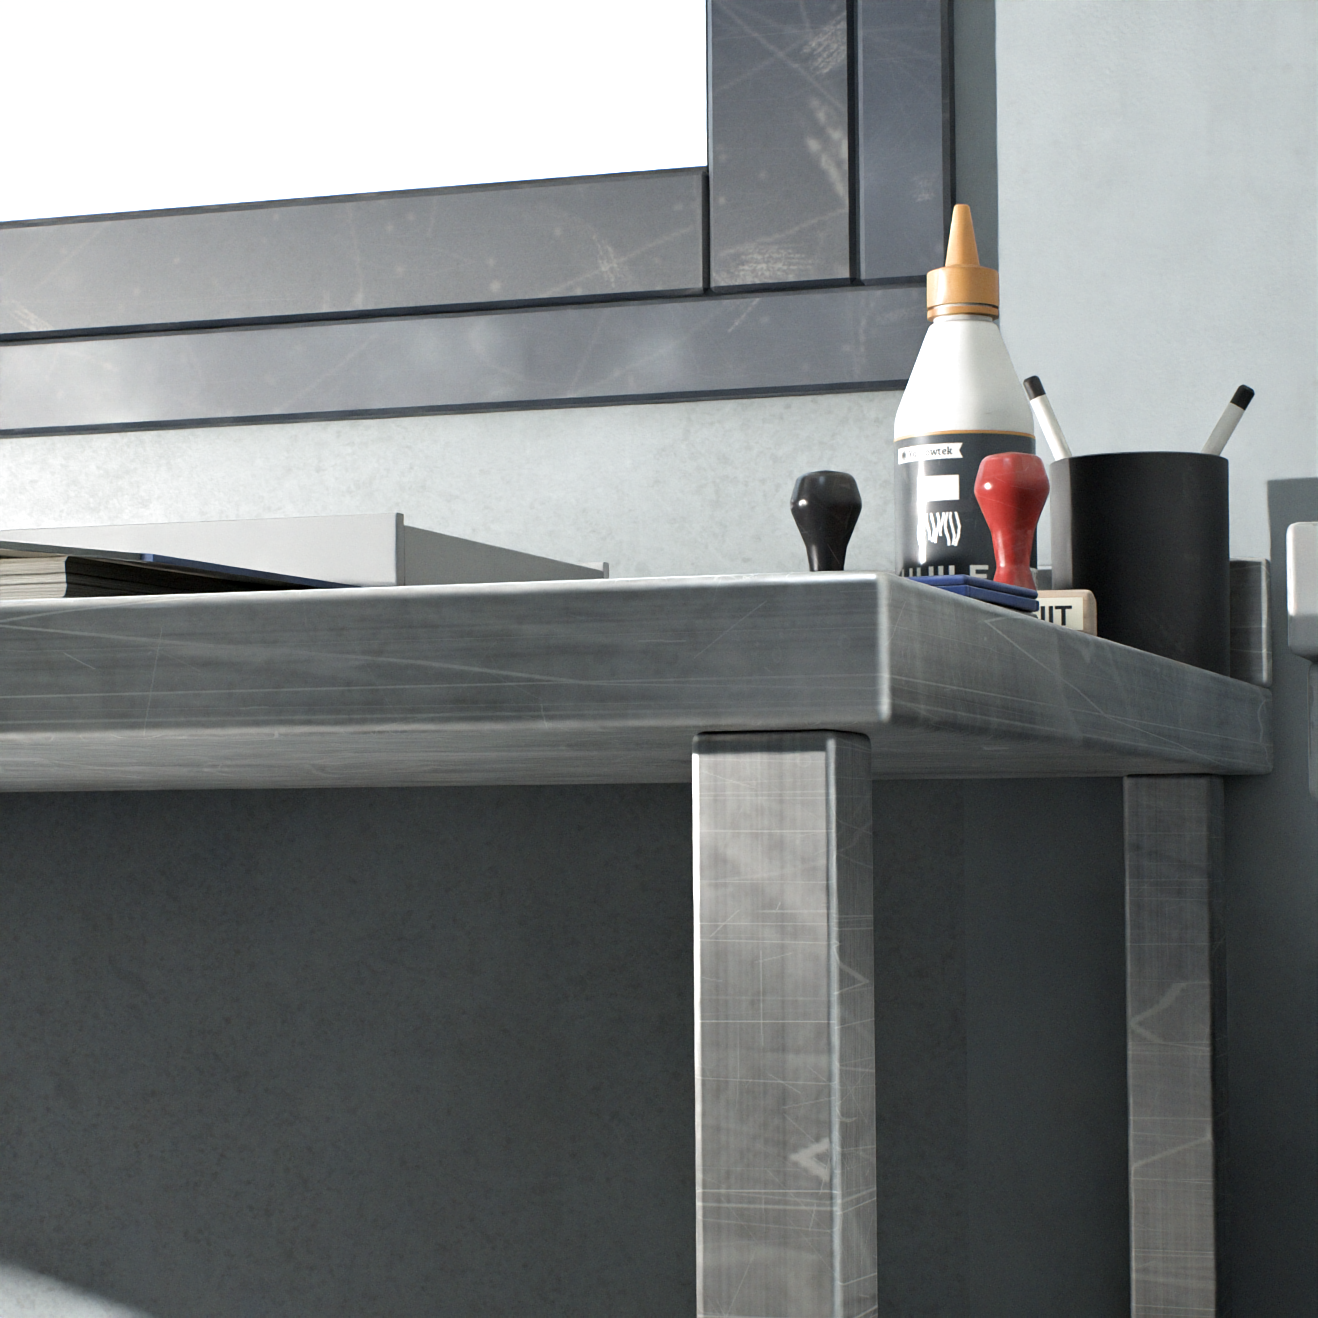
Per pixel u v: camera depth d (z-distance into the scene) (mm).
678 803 1576
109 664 879
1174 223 1510
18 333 1696
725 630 822
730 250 1569
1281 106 1497
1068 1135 1506
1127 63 1521
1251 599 1461
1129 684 1125
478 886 1608
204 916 1656
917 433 1354
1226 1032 1444
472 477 1619
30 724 886
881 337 1538
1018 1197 1512
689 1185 1565
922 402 1355
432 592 850
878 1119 1536
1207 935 1416
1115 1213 1497
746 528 1571
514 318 1600
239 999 1648
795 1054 832
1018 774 1425
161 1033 1661
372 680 853
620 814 1585
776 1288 830
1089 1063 1504
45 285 1691
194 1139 1652
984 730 911
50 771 1232
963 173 1544
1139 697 1143
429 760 1114
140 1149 1662
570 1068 1588
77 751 979
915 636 835
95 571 970
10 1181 1685
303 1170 1632
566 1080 1588
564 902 1593
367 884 1628
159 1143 1658
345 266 1636
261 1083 1641
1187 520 1398
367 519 1291
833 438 1559
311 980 1635
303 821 1641
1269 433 1491
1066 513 1416
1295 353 1489
